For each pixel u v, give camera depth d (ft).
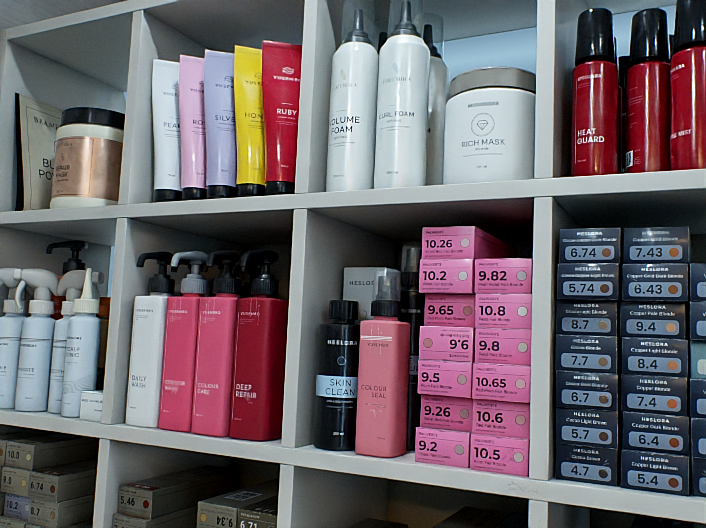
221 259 2.544
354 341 2.265
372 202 2.210
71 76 3.434
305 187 2.330
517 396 1.952
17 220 2.951
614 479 1.853
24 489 2.804
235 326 2.468
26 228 3.108
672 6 2.542
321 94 2.412
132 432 2.544
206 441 2.393
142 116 2.754
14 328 2.967
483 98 2.116
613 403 1.854
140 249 2.740
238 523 2.347
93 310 2.822
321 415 2.251
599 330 1.911
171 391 2.524
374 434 2.151
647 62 1.988
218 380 2.429
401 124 2.244
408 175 2.229
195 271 2.616
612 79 1.994
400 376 2.185
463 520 2.329
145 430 2.518
